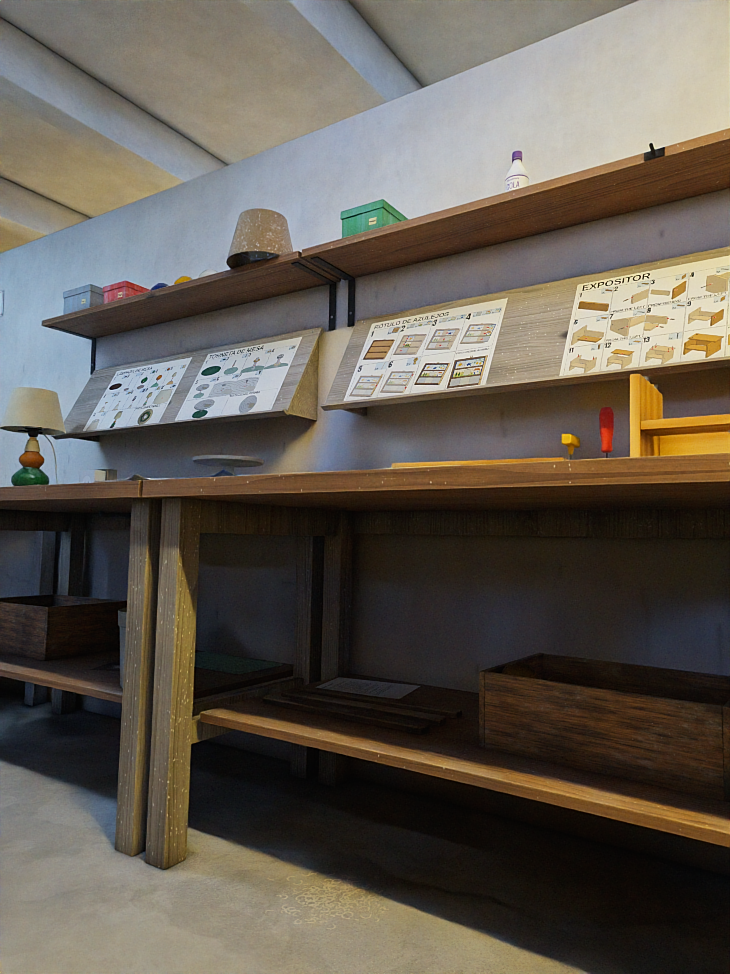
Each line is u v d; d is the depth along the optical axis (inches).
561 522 66.16
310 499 57.14
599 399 65.86
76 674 74.40
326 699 62.53
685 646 60.26
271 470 88.40
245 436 91.37
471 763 47.16
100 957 44.56
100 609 88.56
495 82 74.49
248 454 90.84
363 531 78.79
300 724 56.04
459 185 76.03
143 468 102.48
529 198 63.14
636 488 39.26
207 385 90.34
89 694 67.92
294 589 84.91
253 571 88.88
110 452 107.12
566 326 64.38
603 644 64.06
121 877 54.79
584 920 50.01
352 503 62.02
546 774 45.31
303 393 82.60
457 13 95.72
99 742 89.84
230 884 53.93
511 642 68.99
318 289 86.18
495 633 69.99
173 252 102.11
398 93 104.28
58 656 83.36
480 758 48.29
